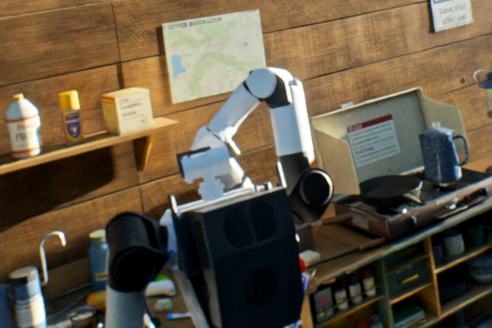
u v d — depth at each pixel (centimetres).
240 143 278.0
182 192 263.9
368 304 252.1
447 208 269.6
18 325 202.0
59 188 239.9
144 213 255.7
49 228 237.7
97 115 247.9
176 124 245.4
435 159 284.2
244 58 280.1
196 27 269.4
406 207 277.1
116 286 153.8
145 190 256.2
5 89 231.9
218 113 186.3
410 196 260.6
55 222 238.8
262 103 284.0
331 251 255.4
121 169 251.7
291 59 292.1
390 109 309.7
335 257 244.2
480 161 334.4
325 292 244.0
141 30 257.8
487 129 352.7
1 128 230.8
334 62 303.8
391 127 307.7
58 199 239.6
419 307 275.2
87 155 245.4
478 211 274.2
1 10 232.2
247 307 147.7
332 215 300.1
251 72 182.8
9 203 231.2
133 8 256.5
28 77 235.9
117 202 250.5
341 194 287.9
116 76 252.2
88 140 236.2
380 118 305.8
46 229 237.1
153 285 225.2
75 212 242.5
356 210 281.7
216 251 144.9
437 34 336.9
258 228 161.4
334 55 304.0
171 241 155.8
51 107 239.6
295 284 152.8
